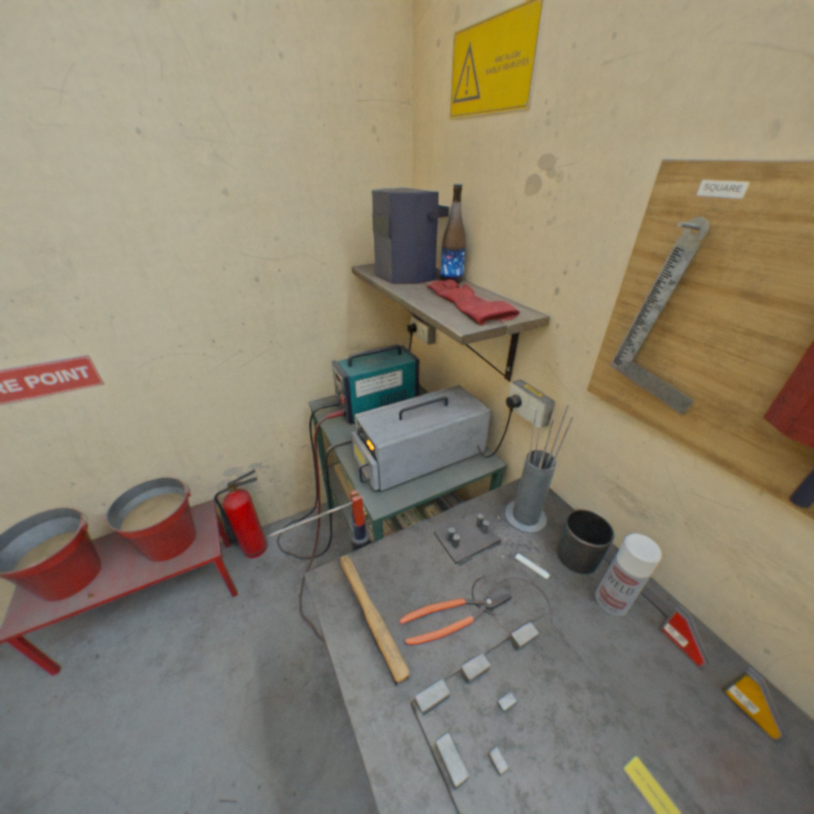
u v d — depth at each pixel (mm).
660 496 874
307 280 1457
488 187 1101
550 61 831
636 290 775
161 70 998
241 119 1125
